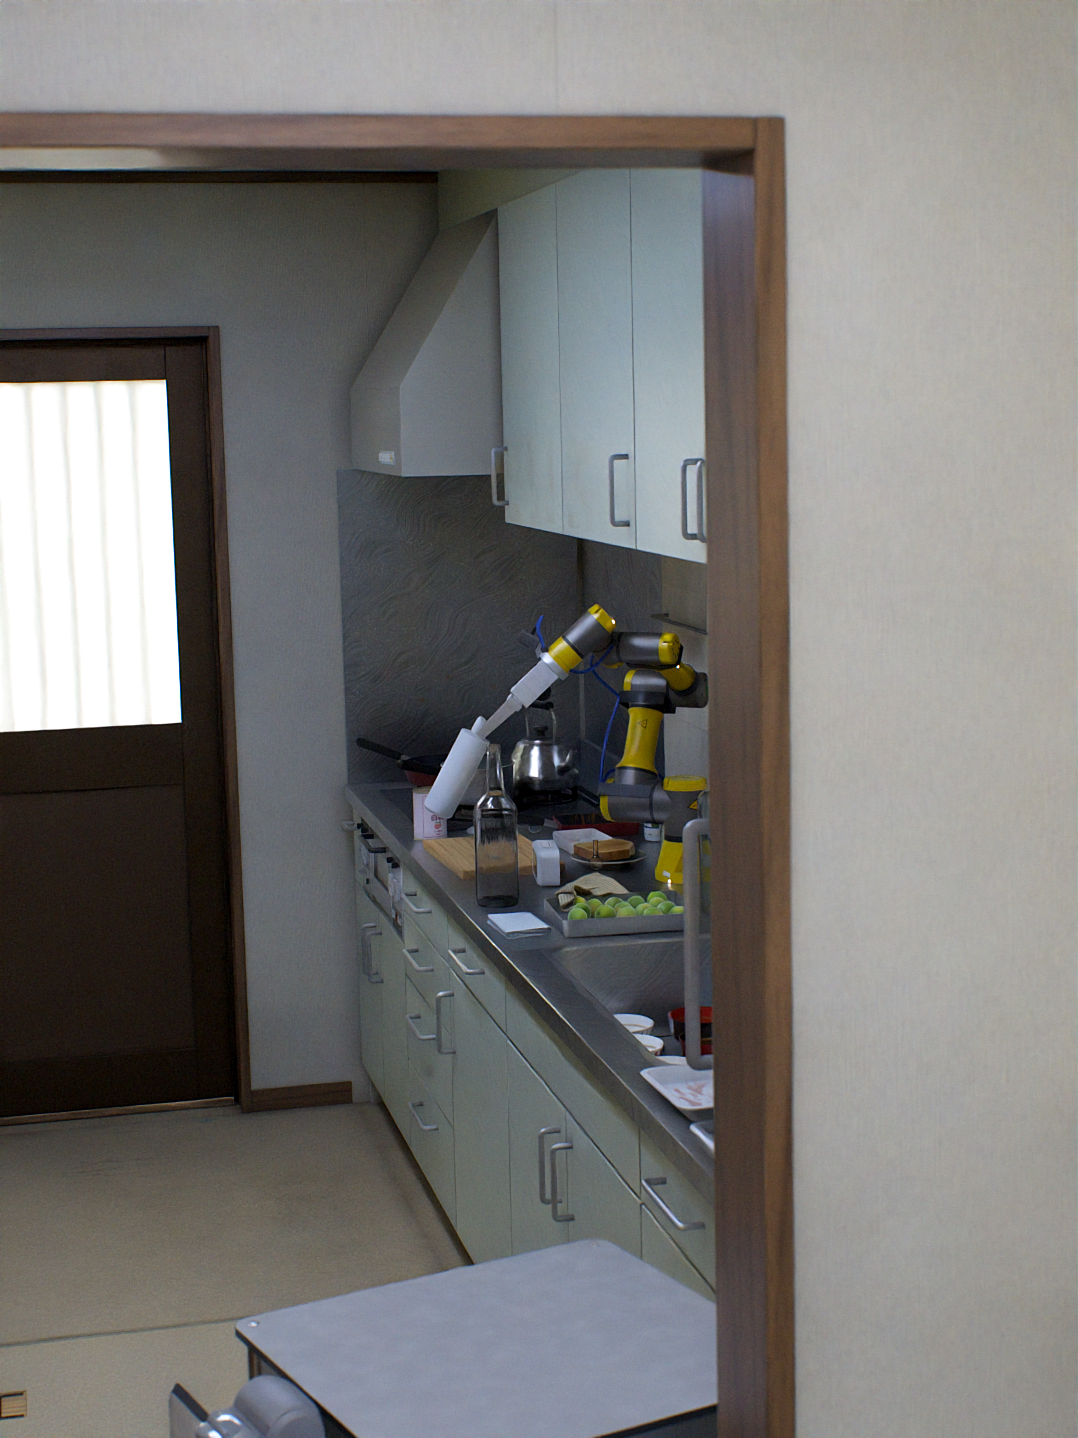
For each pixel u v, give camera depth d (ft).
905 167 5.745
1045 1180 6.209
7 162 5.515
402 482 19.095
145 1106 19.683
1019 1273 6.228
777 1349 6.058
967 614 5.941
